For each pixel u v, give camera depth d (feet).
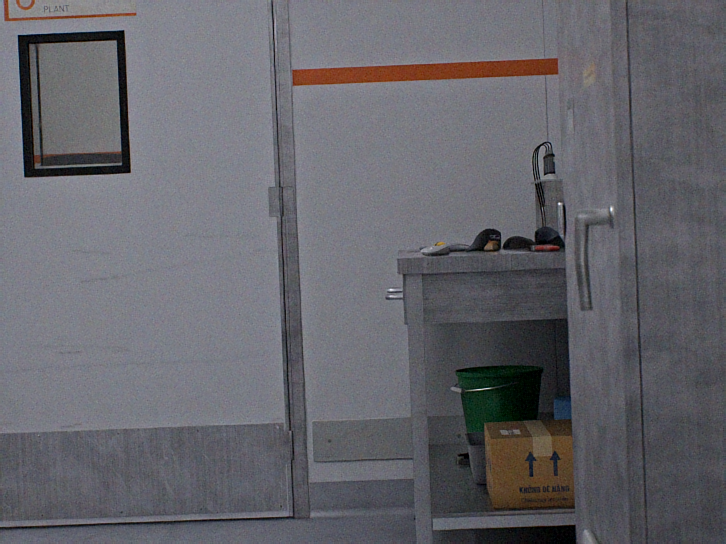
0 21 18.925
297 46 18.881
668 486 7.051
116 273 18.965
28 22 18.918
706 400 7.038
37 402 19.022
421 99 18.863
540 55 18.820
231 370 18.962
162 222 18.938
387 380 18.950
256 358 18.952
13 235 18.981
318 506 18.993
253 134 18.890
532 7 18.809
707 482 7.047
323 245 18.929
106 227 18.954
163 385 18.984
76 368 19.002
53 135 35.092
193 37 18.879
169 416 18.991
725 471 7.044
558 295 14.034
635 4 7.005
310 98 18.892
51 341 19.001
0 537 18.539
